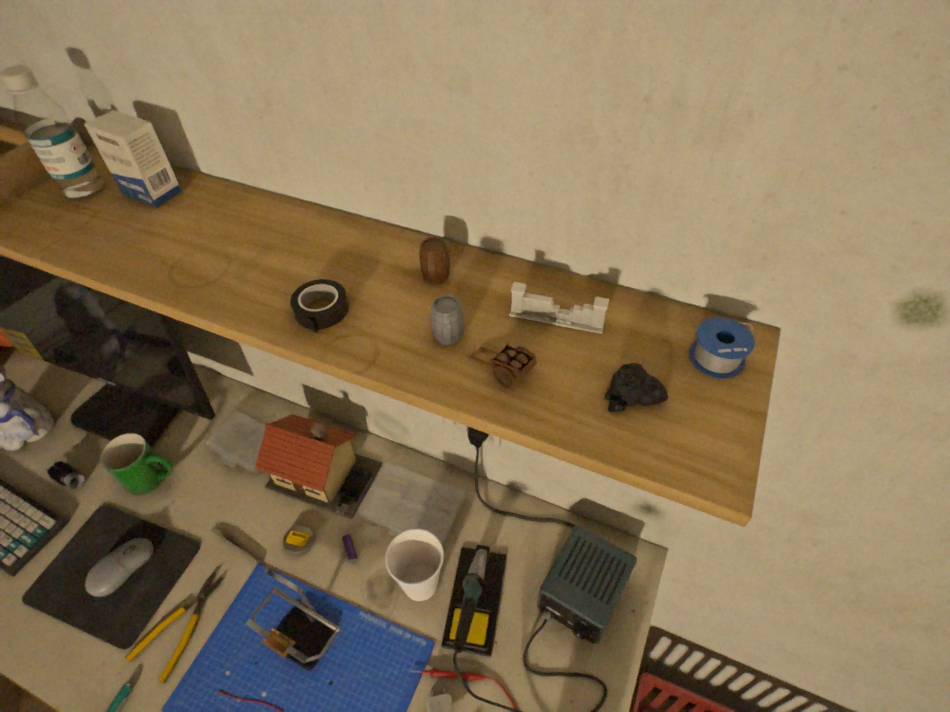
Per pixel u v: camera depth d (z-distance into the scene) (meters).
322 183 0.751
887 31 0.409
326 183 0.748
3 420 1.113
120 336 1.020
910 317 0.547
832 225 0.518
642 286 0.652
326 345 0.609
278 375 1.194
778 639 1.089
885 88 0.433
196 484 1.126
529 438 0.530
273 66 0.653
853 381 0.623
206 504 1.098
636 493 0.947
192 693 0.887
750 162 0.510
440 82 0.581
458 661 0.912
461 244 0.715
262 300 0.656
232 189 0.805
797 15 0.424
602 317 0.602
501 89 0.559
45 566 1.025
